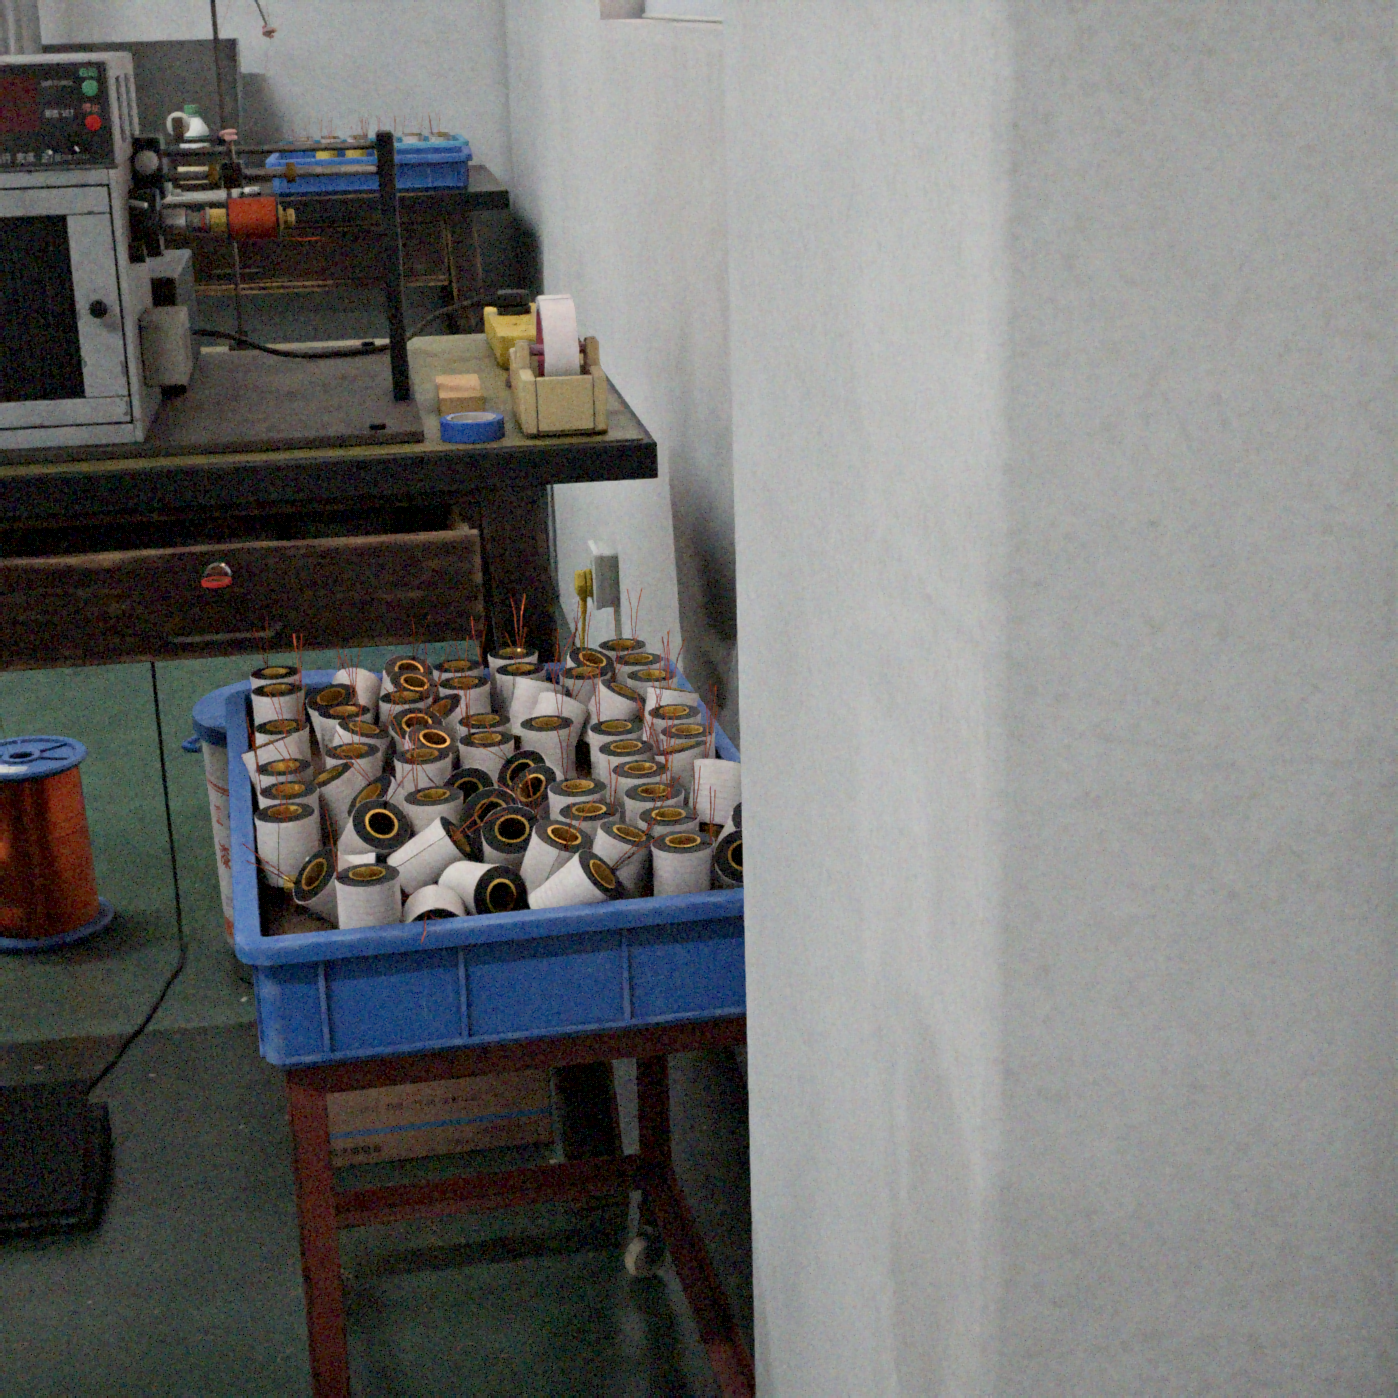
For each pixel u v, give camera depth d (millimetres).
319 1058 1424
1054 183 702
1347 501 746
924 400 804
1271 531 745
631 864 1473
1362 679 765
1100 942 778
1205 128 704
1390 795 779
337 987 1417
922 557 824
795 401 1042
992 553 736
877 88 841
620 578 3316
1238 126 705
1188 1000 790
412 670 1845
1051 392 720
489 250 4867
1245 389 730
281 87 4709
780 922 1184
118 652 1914
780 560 1109
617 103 2947
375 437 2022
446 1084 2294
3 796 2803
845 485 947
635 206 2840
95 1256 2149
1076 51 691
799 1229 1194
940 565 799
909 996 896
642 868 1479
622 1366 1953
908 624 853
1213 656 755
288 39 4684
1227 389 729
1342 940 793
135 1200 2248
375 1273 2107
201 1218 2211
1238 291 720
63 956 2831
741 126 1130
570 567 4129
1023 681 747
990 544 736
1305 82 704
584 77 3313
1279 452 738
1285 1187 818
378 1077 1458
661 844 1466
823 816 1046
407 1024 1433
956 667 787
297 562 1915
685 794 1638
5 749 2894
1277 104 705
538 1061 1478
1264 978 792
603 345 3318
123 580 1897
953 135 741
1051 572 738
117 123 1948
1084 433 726
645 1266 2078
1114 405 725
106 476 1947
